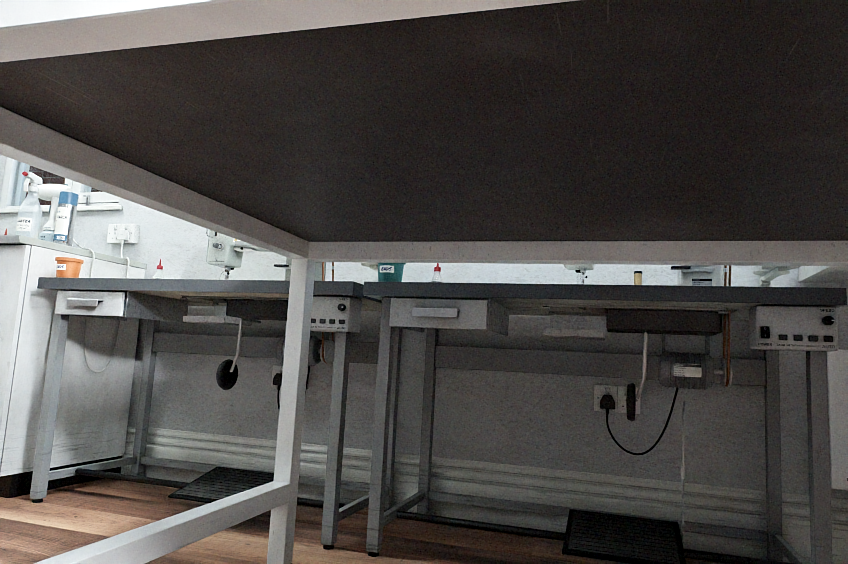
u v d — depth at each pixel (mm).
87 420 2371
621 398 1997
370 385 2300
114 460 2358
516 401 2131
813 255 1265
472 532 1958
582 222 1219
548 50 562
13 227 2956
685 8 486
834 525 1792
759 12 487
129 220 2750
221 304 2395
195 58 615
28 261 2129
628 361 1964
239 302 2019
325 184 1045
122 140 874
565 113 700
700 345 1981
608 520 1714
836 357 1773
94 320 2397
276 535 1499
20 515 1880
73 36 489
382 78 637
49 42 501
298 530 1878
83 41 497
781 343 1419
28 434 2135
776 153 789
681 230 1242
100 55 619
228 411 2465
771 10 483
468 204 1127
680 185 945
